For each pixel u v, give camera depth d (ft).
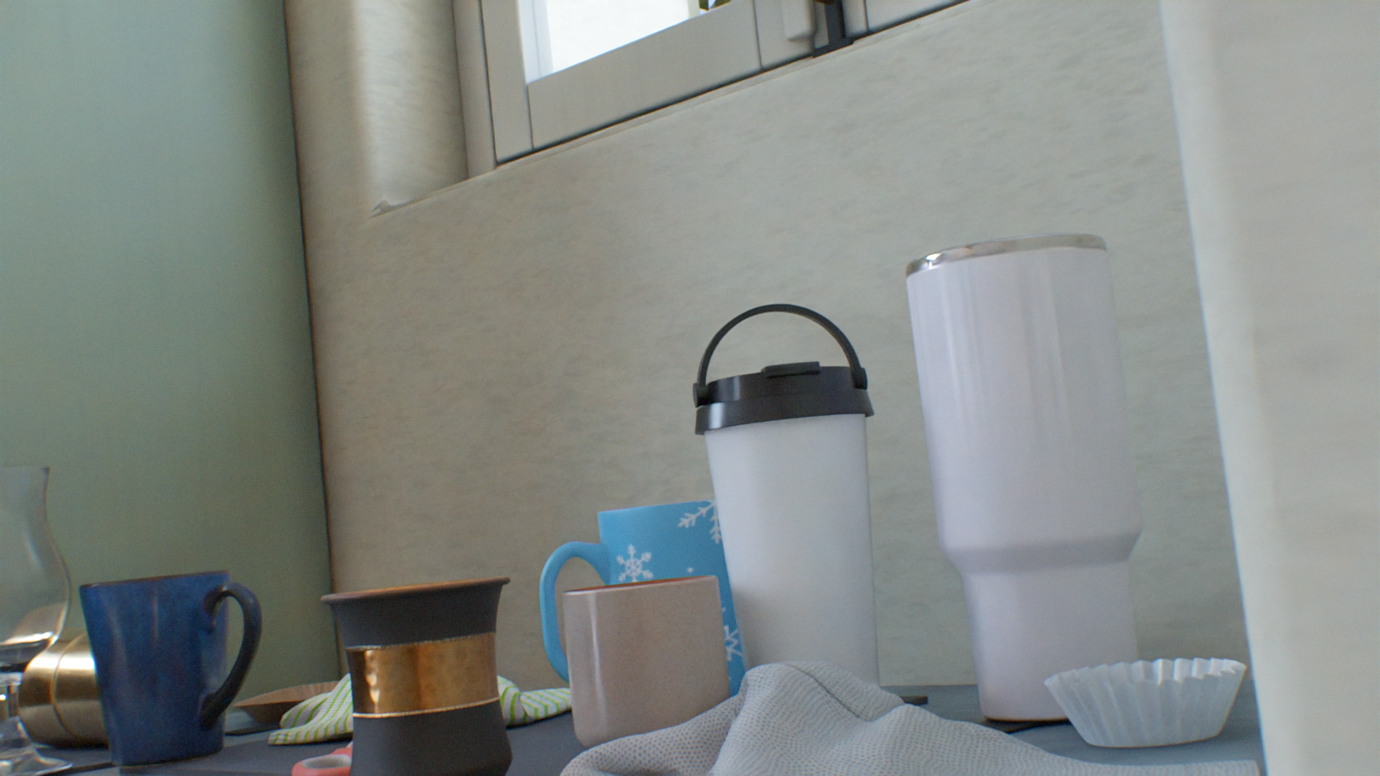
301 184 5.188
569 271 4.336
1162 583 3.180
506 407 4.509
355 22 5.033
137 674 3.180
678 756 2.164
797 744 2.044
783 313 3.834
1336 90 0.824
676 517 3.156
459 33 5.270
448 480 4.681
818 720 2.130
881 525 3.640
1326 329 0.828
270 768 2.955
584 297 4.297
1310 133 0.833
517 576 4.476
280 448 4.987
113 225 4.699
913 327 2.716
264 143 5.106
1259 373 0.852
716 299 3.978
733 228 3.941
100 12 4.768
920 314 2.672
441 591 2.297
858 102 3.686
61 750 3.744
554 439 4.375
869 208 3.664
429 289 4.742
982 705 2.645
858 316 3.684
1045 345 2.549
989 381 2.563
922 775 1.989
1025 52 3.392
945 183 3.526
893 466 3.618
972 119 3.479
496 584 2.365
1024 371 2.547
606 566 3.232
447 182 5.183
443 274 4.698
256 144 5.084
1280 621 0.847
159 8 4.909
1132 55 3.226
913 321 2.711
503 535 4.516
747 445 2.755
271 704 3.934
